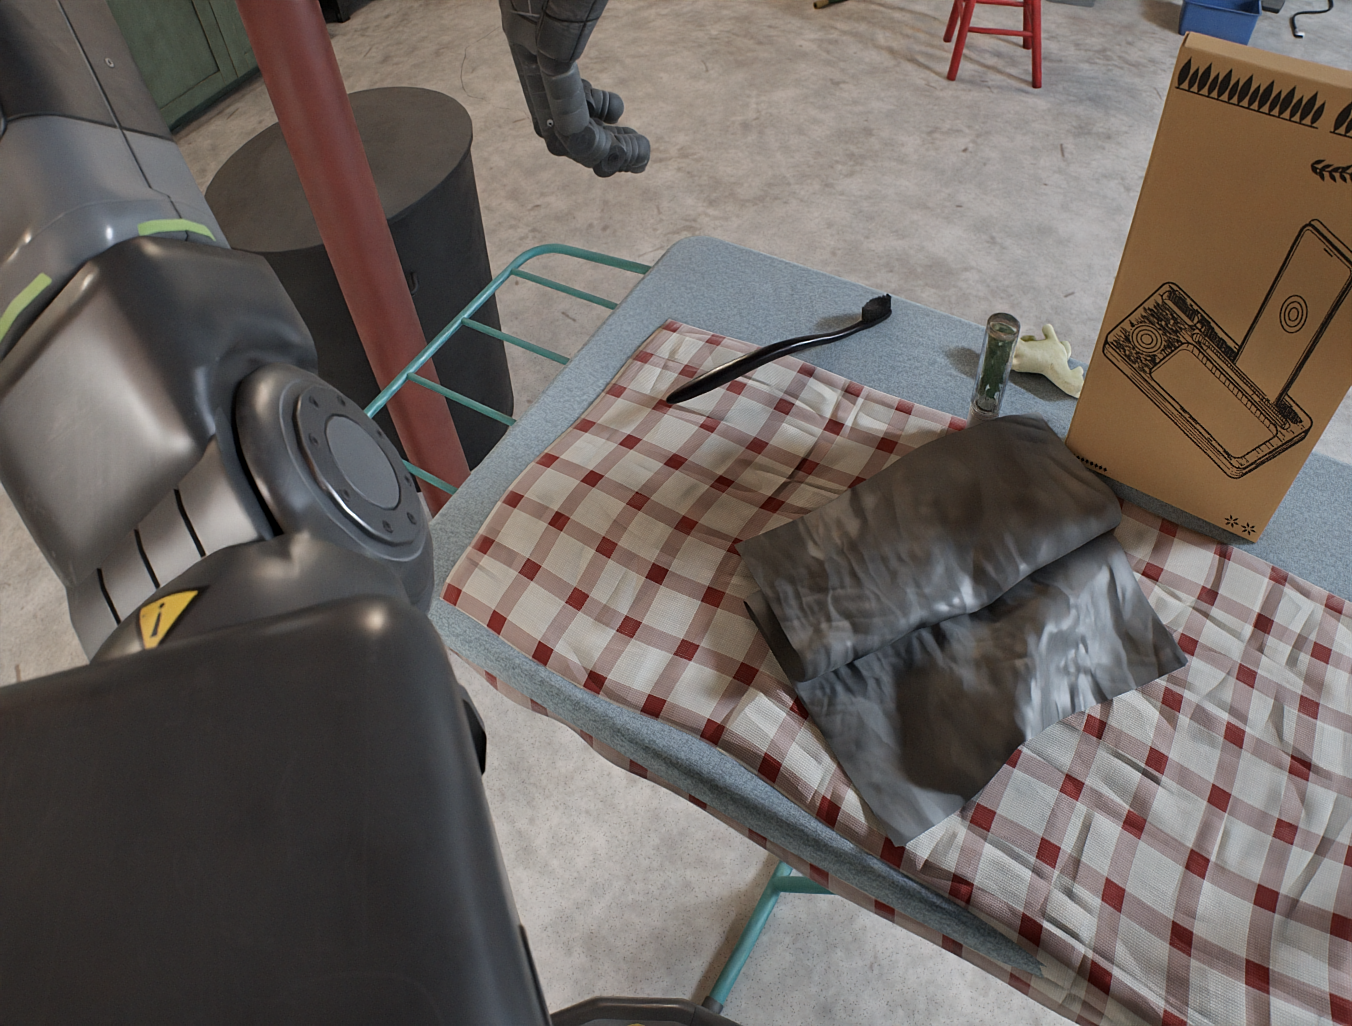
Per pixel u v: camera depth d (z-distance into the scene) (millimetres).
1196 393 442
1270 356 401
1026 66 2672
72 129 243
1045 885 371
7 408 236
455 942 137
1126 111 2467
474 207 1483
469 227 1471
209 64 2921
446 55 3049
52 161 235
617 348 627
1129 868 372
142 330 229
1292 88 323
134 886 136
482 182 2456
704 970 1161
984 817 397
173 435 230
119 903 134
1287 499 490
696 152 2451
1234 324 404
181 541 230
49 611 1641
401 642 175
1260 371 409
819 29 2917
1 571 1719
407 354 1203
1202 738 406
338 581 224
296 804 149
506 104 2747
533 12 319
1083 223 2124
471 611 498
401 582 251
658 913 1217
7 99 233
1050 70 2649
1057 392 563
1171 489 491
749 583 494
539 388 1904
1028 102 2522
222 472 227
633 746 447
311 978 129
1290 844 367
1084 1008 350
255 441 236
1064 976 351
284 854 142
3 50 234
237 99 3047
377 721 161
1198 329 418
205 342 239
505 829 1313
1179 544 478
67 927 130
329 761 155
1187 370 437
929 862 385
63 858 138
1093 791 398
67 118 243
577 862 1273
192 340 235
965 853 385
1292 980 331
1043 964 356
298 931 134
